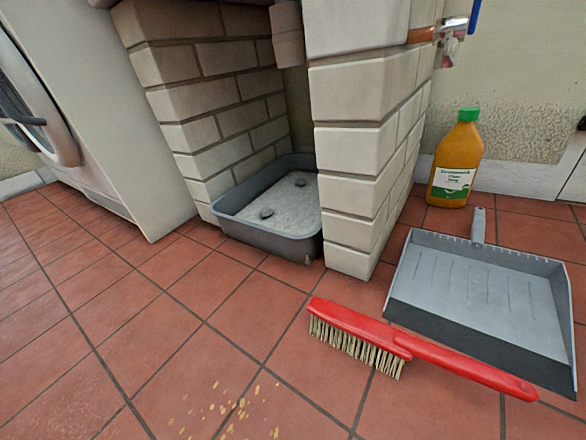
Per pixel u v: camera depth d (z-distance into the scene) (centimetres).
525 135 54.5
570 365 29.9
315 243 49.7
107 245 71.6
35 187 131.7
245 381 34.9
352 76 27.2
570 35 43.0
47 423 33.7
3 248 79.8
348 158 33.5
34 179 130.7
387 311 40.5
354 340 34.6
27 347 45.2
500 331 34.9
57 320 49.8
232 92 62.8
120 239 73.4
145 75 49.9
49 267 66.5
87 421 33.3
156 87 50.7
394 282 44.5
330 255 48.1
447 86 57.7
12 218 101.1
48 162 119.7
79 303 53.1
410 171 61.5
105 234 77.4
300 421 30.1
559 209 55.4
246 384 34.6
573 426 25.8
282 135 85.0
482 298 39.7
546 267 40.0
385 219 46.1
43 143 73.0
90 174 73.3
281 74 77.2
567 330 32.4
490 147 59.5
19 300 56.7
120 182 58.4
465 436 26.6
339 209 39.8
